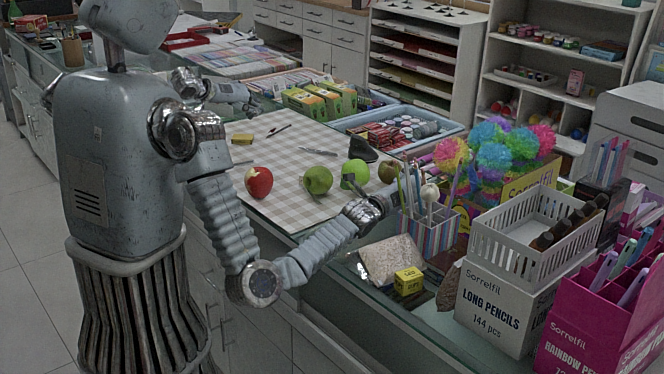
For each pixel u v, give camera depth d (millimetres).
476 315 1052
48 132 3144
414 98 3876
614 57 2906
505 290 981
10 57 3684
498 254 973
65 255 2764
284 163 1712
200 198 1067
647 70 2837
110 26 1022
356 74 4274
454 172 1307
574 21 3382
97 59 2590
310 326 1406
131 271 1165
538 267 917
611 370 855
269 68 2633
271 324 1580
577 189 1166
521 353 1002
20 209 3145
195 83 1506
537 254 911
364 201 1297
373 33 3947
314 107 2109
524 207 1115
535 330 1006
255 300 1064
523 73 3449
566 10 3401
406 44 3792
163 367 1292
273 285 1087
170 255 1263
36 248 2810
